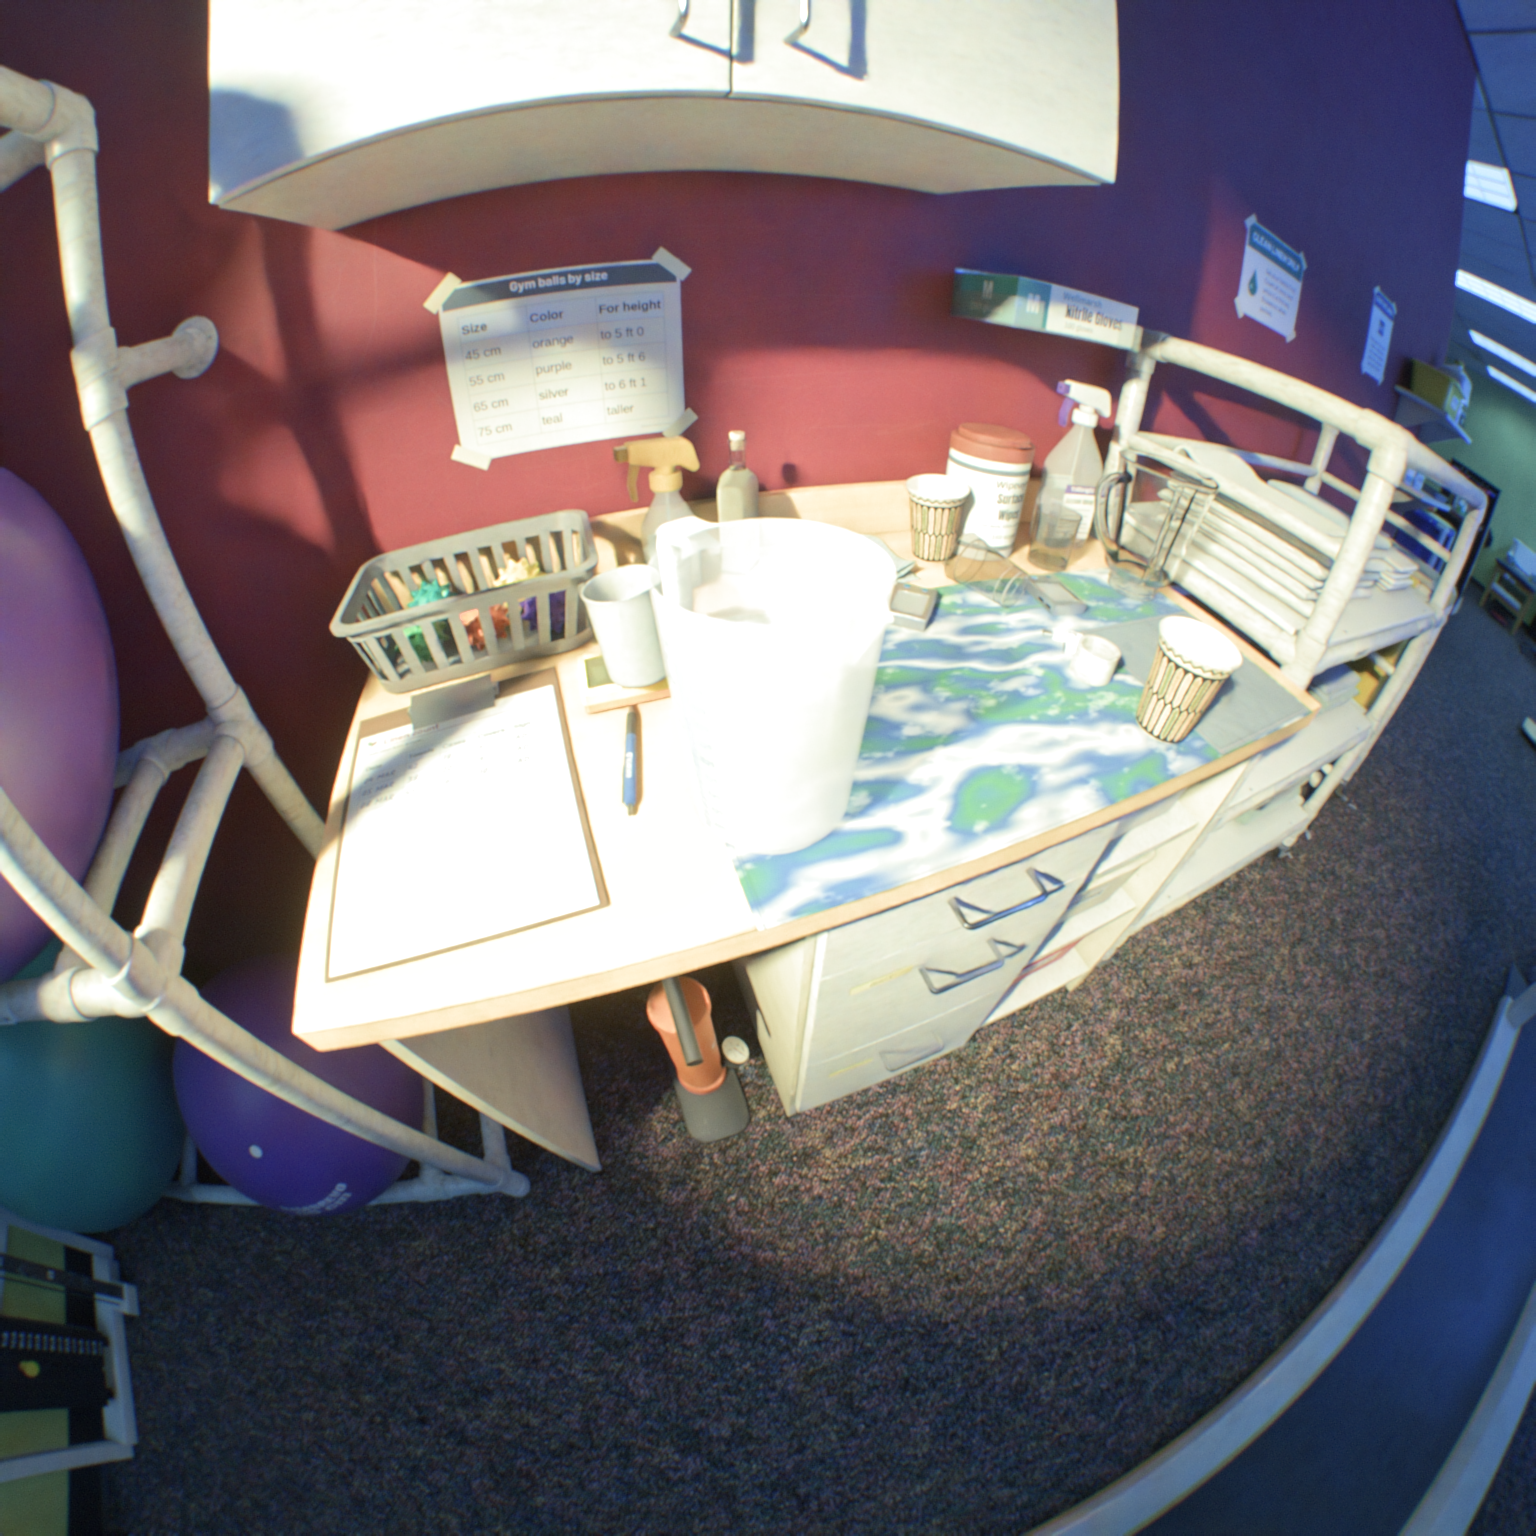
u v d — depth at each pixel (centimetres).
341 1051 69.0
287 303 40.1
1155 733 52.9
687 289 58.2
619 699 55.0
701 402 68.7
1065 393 71.4
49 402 25.9
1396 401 108.5
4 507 16.5
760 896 40.8
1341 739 102.2
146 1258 48.6
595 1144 100.0
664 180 47.8
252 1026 60.9
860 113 28.8
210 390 41.4
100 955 22.6
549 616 61.6
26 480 29.0
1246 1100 98.1
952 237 61.1
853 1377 67.1
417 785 47.7
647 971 38.5
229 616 60.0
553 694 57.3
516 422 62.0
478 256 47.0
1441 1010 99.0
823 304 64.2
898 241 60.2
